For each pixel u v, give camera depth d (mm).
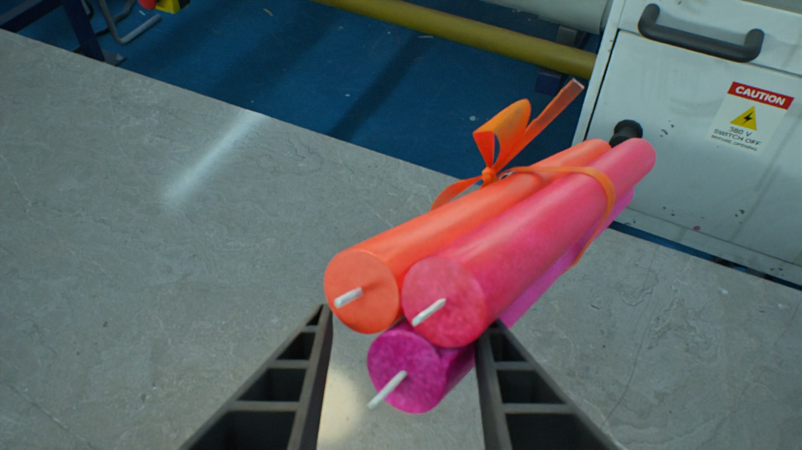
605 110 740
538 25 2195
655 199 797
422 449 428
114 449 426
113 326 488
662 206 799
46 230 551
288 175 598
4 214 562
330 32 2152
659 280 523
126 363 468
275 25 2177
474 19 2215
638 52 672
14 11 1940
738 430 439
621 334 489
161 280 517
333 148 624
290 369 133
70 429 435
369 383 460
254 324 491
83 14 1883
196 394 452
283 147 624
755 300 511
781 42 602
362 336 485
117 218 561
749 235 769
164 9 1242
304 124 1838
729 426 441
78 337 482
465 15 2232
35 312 496
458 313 134
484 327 133
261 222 560
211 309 500
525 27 2185
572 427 121
